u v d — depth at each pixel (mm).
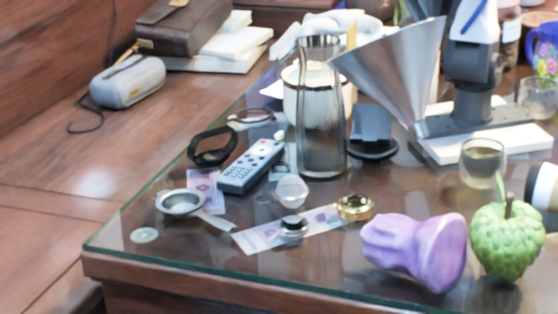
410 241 928
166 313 1097
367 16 1766
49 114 1942
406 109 927
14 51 1836
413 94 917
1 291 1290
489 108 1290
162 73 2036
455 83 1303
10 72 1832
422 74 911
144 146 1753
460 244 939
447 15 951
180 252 1071
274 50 2229
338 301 963
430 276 901
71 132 1834
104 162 1692
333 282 994
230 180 1179
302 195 1118
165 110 1929
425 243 897
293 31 2212
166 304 1089
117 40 2234
